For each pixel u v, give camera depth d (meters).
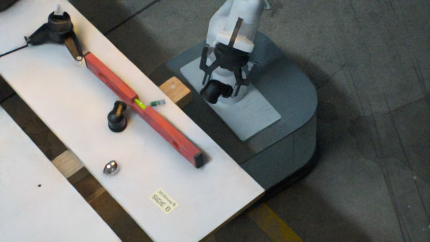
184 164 2.396
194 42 3.576
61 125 2.490
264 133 2.963
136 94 2.465
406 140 3.269
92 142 2.453
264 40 3.172
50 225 2.324
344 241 3.069
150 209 2.330
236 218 3.143
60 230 2.314
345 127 3.316
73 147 2.448
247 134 2.954
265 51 3.146
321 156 3.256
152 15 3.666
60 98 2.540
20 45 2.653
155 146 2.433
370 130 3.302
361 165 3.225
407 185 3.169
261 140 2.950
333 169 3.223
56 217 2.335
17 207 2.359
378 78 3.424
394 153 3.243
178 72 3.121
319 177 3.209
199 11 3.661
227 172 2.374
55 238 2.302
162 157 2.412
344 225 3.101
